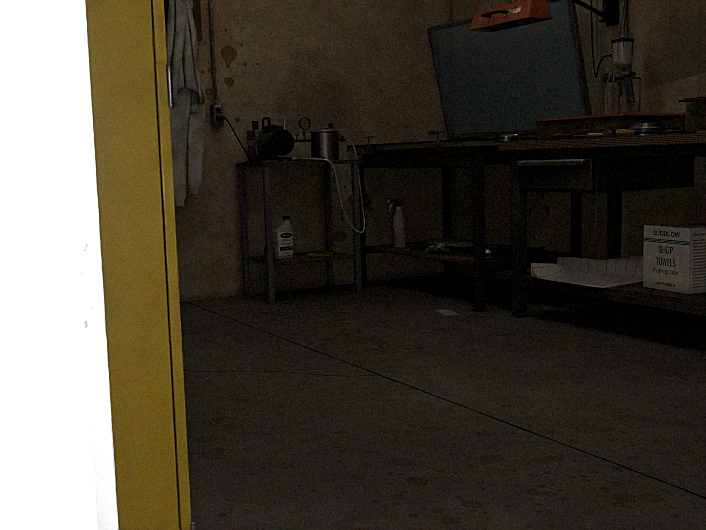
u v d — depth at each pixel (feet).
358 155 17.236
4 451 0.375
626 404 8.571
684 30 13.089
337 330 12.698
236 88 15.869
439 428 7.983
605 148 11.494
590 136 11.584
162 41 4.171
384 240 17.711
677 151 10.505
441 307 14.384
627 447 7.326
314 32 16.527
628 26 14.004
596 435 7.659
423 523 5.923
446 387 9.393
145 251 4.217
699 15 12.842
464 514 6.052
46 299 0.378
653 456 7.093
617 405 8.546
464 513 6.069
